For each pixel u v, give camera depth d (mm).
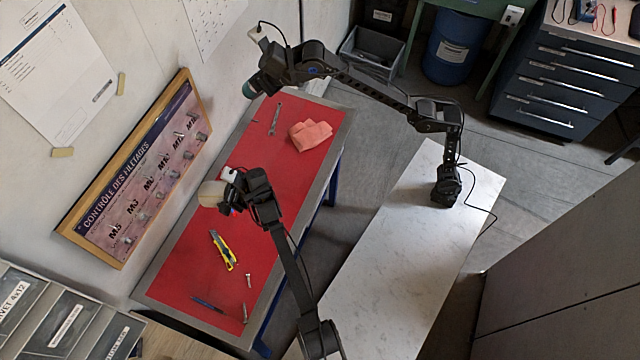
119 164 1000
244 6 1368
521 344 1510
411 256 1500
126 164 1019
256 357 2054
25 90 730
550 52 2165
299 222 1446
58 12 738
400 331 1373
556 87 2332
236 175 1122
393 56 2987
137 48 959
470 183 1654
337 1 2418
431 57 2838
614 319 1053
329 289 1436
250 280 1342
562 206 2498
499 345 1702
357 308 1406
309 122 1653
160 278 1340
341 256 2315
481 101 2884
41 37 723
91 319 941
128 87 976
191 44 1159
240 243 1402
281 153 1582
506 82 2494
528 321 1534
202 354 1288
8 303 735
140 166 1076
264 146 1596
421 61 3033
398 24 2844
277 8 1634
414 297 1429
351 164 2612
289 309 2169
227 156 1573
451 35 2584
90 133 912
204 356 1285
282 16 1710
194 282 1336
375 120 2785
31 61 721
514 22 2247
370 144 2689
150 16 964
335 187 2229
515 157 2662
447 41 2635
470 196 1625
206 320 1279
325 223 2411
